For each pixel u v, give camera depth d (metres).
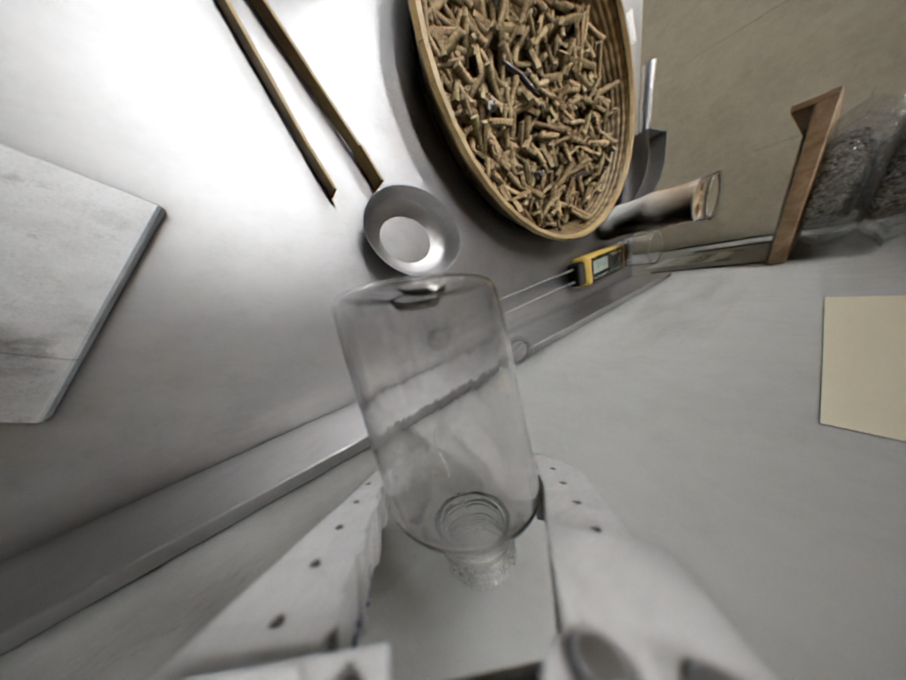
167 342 0.153
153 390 0.154
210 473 0.171
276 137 0.162
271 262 0.175
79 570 0.117
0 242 0.110
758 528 0.087
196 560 0.123
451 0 0.194
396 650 0.078
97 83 0.120
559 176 0.324
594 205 0.377
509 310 0.338
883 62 0.543
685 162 0.831
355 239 0.204
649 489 0.108
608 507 0.056
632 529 0.095
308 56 0.162
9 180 0.108
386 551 0.107
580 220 0.366
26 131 0.112
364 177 0.197
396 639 0.080
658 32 0.736
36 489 0.136
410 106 0.206
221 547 0.127
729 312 0.275
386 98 0.194
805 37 0.589
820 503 0.090
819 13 0.564
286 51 0.153
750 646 0.064
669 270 0.576
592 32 0.293
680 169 0.848
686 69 0.734
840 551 0.077
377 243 0.209
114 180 0.129
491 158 0.254
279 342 0.188
